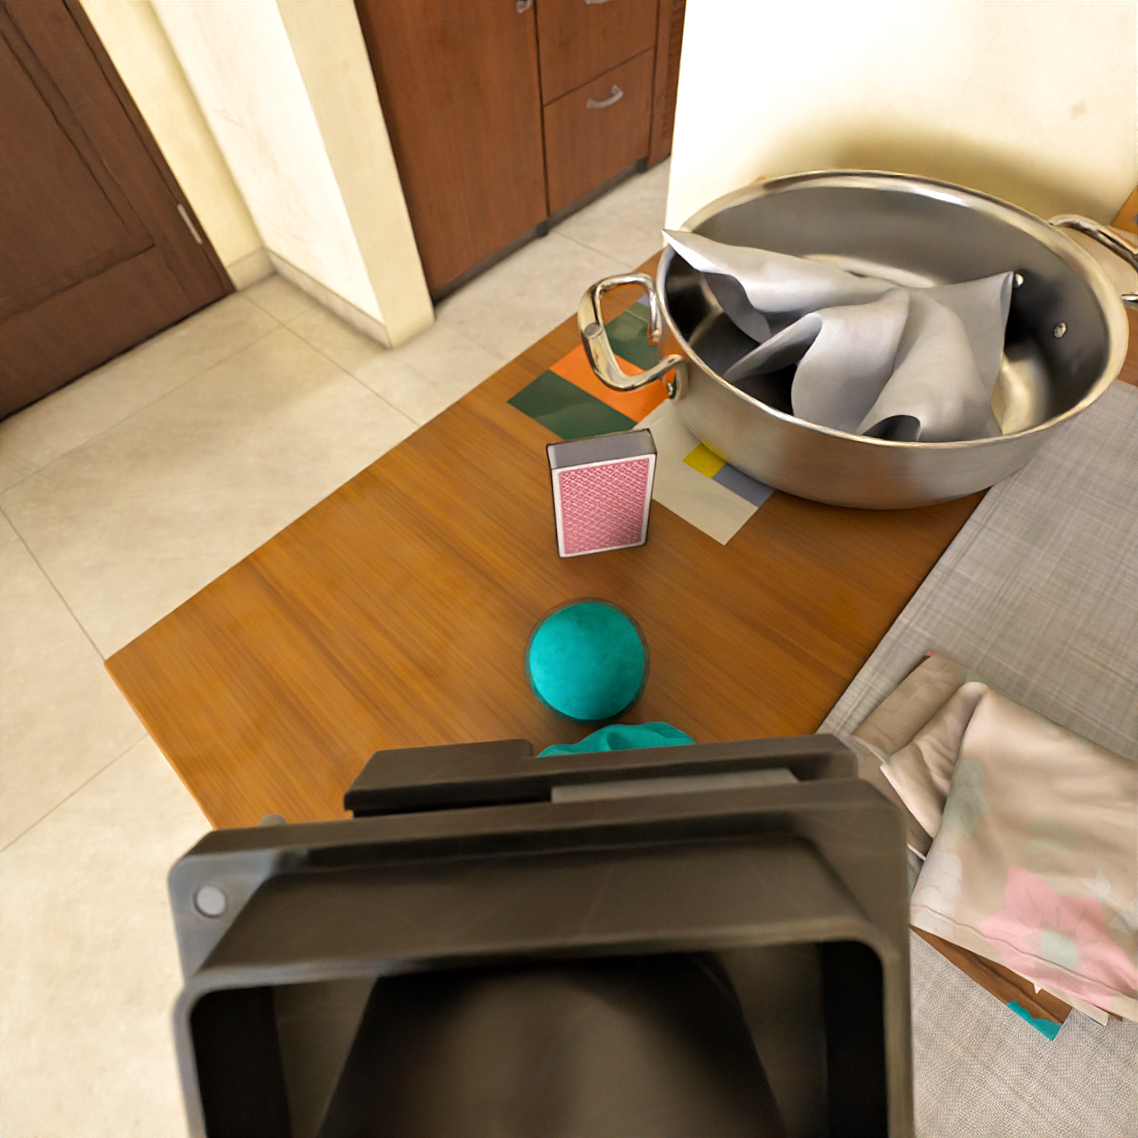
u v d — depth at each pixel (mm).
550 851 87
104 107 1430
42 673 1224
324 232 1523
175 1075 872
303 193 1467
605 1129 52
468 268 1764
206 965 71
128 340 1740
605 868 82
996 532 396
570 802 93
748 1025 89
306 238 1622
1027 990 266
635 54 1775
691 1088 59
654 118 1985
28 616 1298
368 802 104
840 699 344
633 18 1697
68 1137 843
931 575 382
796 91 598
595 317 422
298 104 1232
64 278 1561
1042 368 449
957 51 498
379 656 379
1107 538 389
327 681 372
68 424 1608
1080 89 464
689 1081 59
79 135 1432
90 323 1649
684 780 102
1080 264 418
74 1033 905
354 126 1286
